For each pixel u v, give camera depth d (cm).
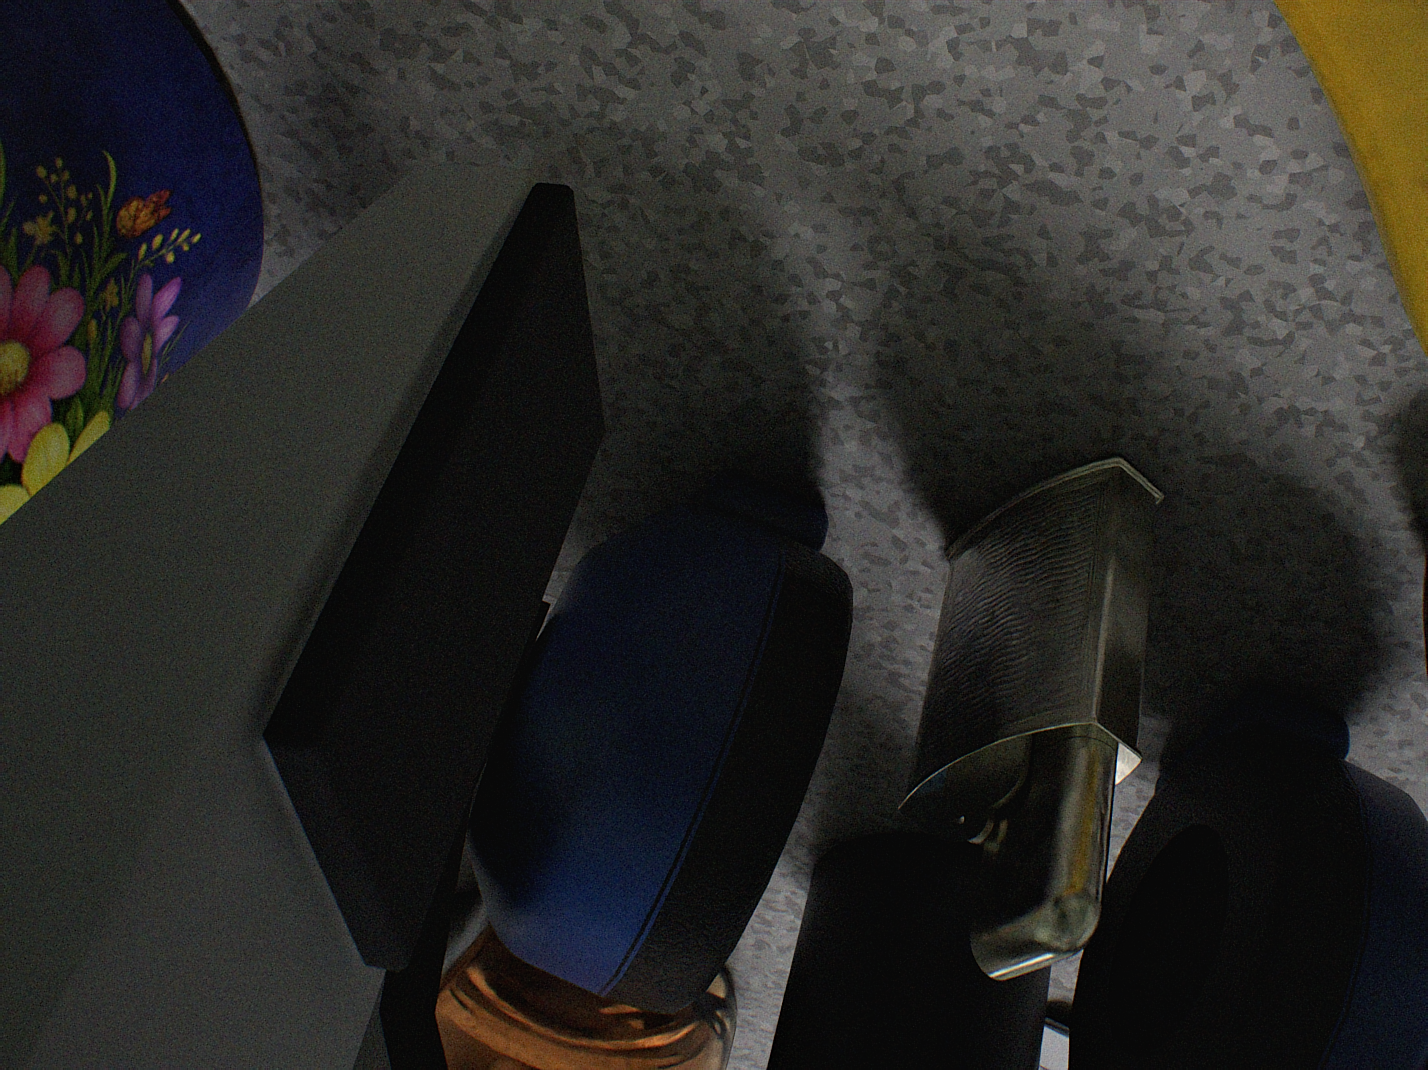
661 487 24.2
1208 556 22.9
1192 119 18.6
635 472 24.1
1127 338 20.8
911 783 20.6
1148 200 19.4
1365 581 22.7
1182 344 20.7
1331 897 19.9
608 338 22.5
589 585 20.4
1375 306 19.7
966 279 20.7
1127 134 18.9
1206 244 19.6
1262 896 20.3
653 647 19.0
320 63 20.5
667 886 18.5
